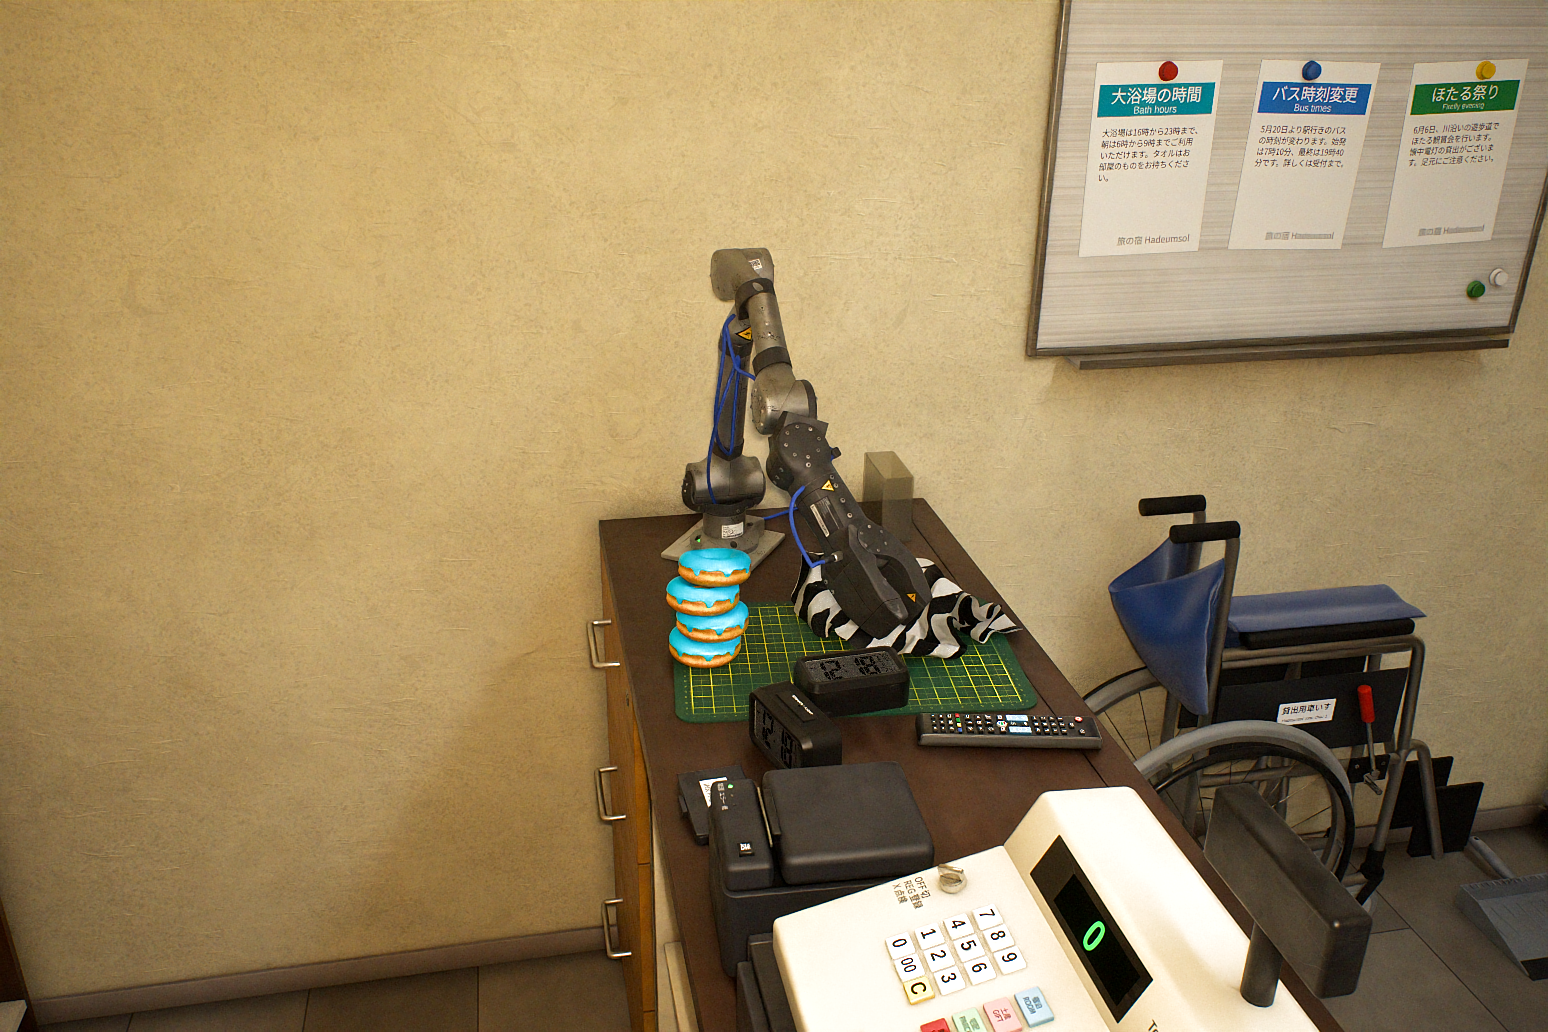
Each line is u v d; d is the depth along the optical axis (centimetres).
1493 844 280.1
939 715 153.9
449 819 229.0
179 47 171.9
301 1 172.7
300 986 235.8
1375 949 250.1
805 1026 95.9
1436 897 264.1
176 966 229.6
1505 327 231.4
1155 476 230.6
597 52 182.9
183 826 218.7
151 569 199.6
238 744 214.7
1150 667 222.3
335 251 186.4
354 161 182.0
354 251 186.9
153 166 177.0
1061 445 224.1
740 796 121.4
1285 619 222.7
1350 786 252.9
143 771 213.1
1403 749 236.6
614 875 241.4
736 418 186.6
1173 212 209.5
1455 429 240.1
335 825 224.7
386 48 177.1
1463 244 223.2
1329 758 226.9
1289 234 215.4
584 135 187.0
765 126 191.8
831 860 113.2
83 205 177.1
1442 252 222.9
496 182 187.1
